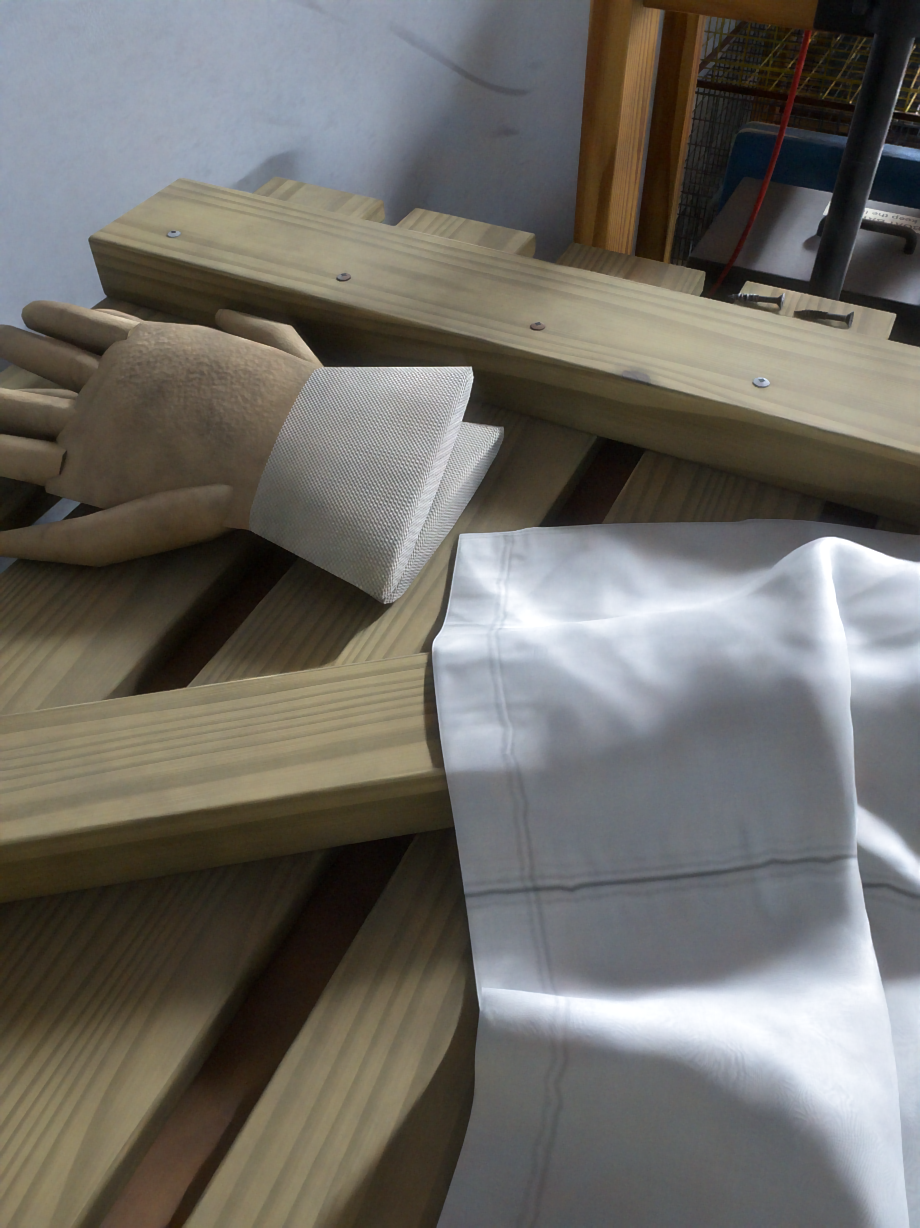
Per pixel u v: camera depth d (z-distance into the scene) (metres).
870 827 0.329
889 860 0.322
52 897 0.338
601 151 0.951
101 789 0.324
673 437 0.482
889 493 0.449
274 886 0.339
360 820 0.337
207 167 0.707
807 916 0.316
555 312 0.513
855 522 0.482
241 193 0.610
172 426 0.440
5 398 0.460
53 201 0.596
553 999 0.277
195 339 0.464
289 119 0.773
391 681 0.353
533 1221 0.270
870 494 0.454
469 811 0.326
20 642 0.416
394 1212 0.273
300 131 0.790
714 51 1.528
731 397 0.461
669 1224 0.264
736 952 0.315
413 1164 0.281
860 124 0.788
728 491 0.474
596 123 0.935
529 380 0.498
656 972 0.314
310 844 0.343
